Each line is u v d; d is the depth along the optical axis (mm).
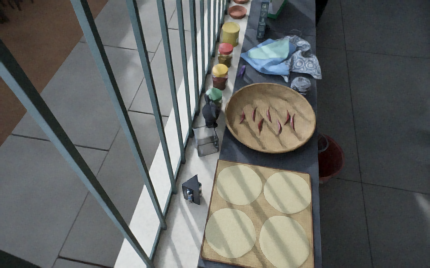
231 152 1063
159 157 1050
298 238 878
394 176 2013
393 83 2538
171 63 666
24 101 259
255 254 853
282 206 936
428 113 2340
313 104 1201
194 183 879
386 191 1948
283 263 838
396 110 2359
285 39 1419
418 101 2415
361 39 2895
